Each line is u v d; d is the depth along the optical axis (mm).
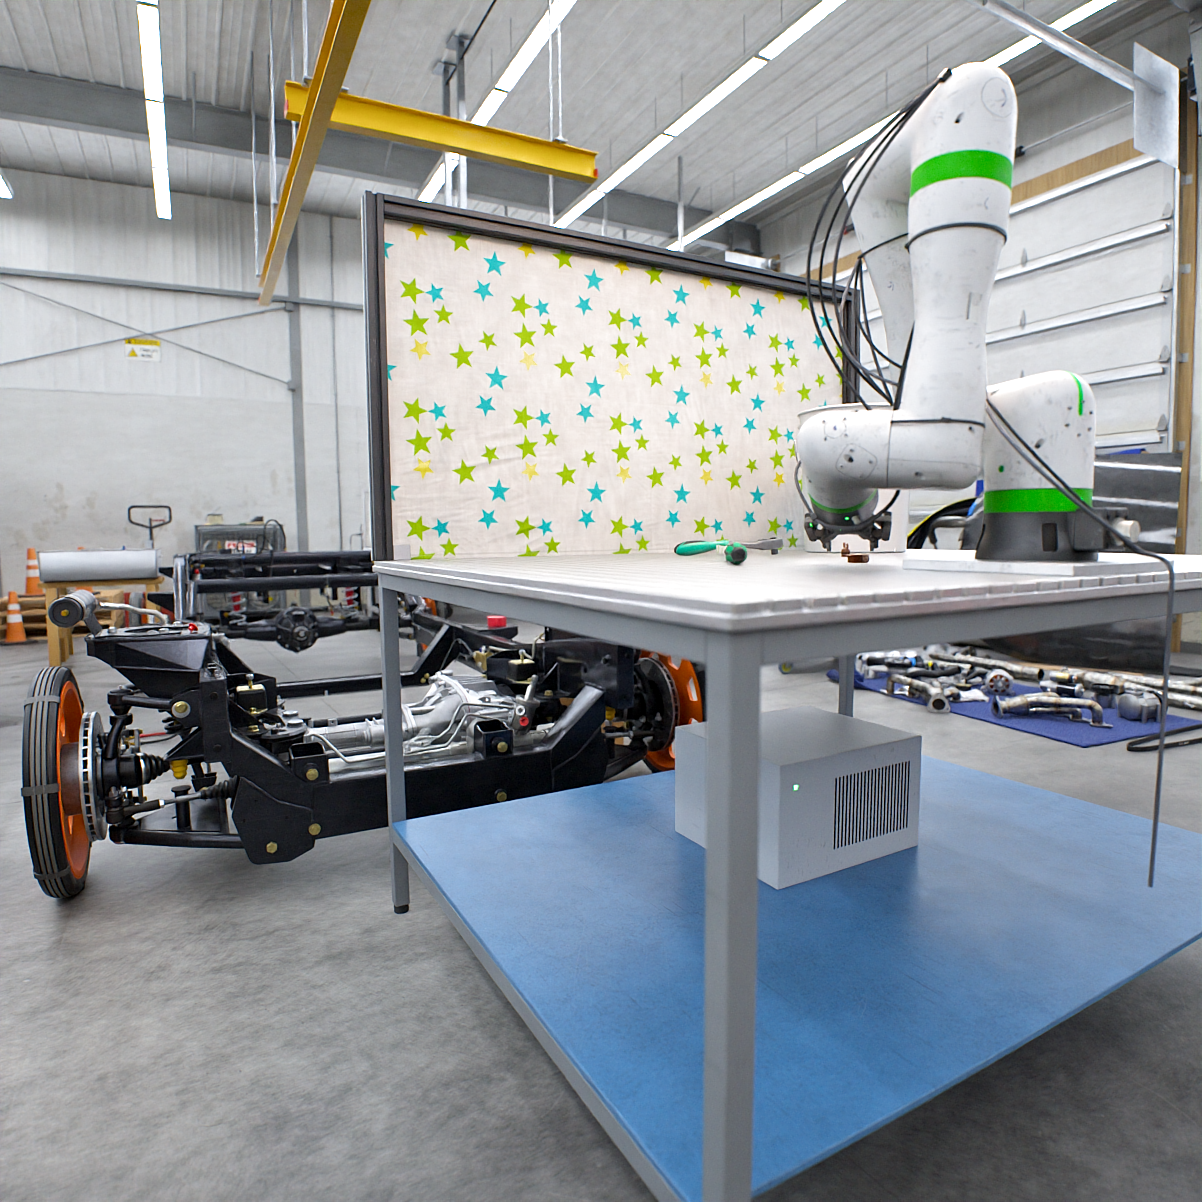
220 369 8311
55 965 1570
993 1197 992
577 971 1164
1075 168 5836
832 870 1490
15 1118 1136
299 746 2012
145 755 1989
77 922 1754
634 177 7940
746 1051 691
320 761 1959
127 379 7900
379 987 1509
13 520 7526
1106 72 4637
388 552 1736
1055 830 1672
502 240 1849
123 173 7527
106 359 7797
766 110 6608
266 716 2352
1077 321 5816
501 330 1866
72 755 1865
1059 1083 1202
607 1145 1104
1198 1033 1306
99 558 5452
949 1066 933
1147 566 976
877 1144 1093
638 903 1380
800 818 1436
